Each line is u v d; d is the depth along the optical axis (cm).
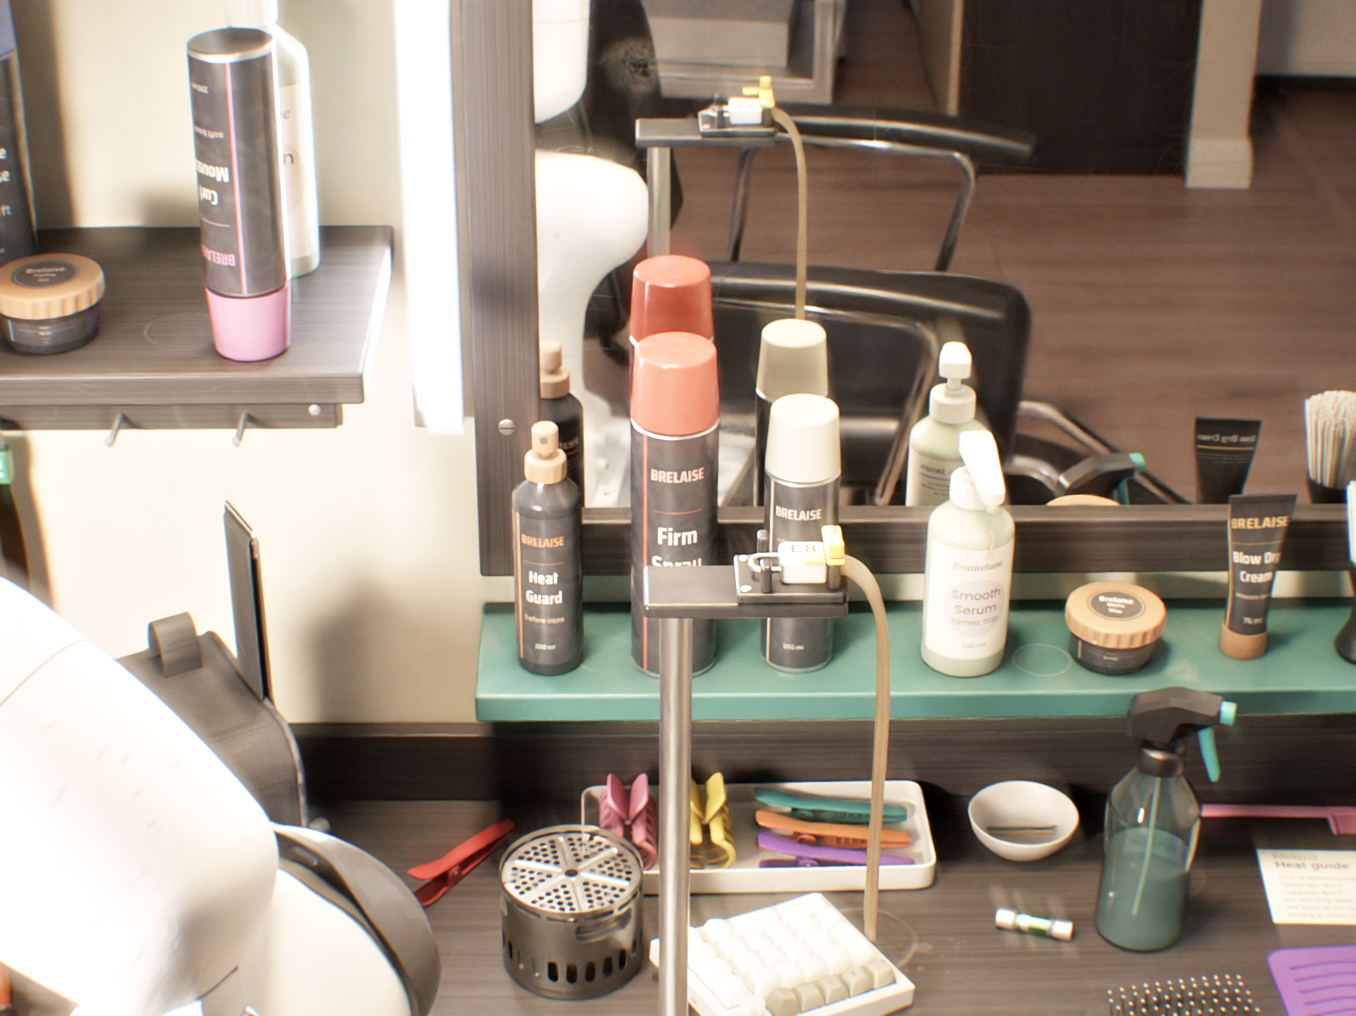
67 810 81.1
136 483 173.5
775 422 162.5
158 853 81.6
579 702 168.1
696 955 162.9
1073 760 184.0
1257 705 169.3
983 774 184.5
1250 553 168.5
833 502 164.9
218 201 140.5
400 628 179.7
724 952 164.3
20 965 83.3
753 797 183.7
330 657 180.8
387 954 92.5
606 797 181.1
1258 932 171.2
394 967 92.8
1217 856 178.9
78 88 159.1
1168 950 169.6
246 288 143.0
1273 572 169.4
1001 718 184.5
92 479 173.3
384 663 181.2
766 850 178.8
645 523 164.3
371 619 179.3
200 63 136.7
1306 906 173.5
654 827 178.8
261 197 140.7
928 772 184.3
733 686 168.9
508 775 183.8
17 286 145.6
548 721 183.9
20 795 80.9
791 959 164.5
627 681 169.4
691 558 165.0
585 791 182.3
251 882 83.7
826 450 162.6
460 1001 164.9
